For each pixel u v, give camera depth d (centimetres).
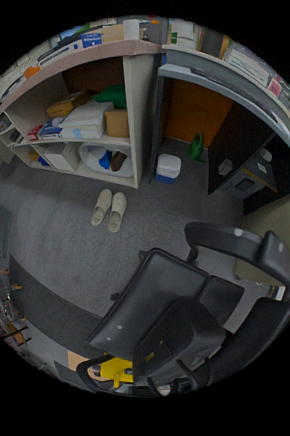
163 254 33.1
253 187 66.0
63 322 57.0
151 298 27.9
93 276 72.5
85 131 44.5
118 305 28.2
